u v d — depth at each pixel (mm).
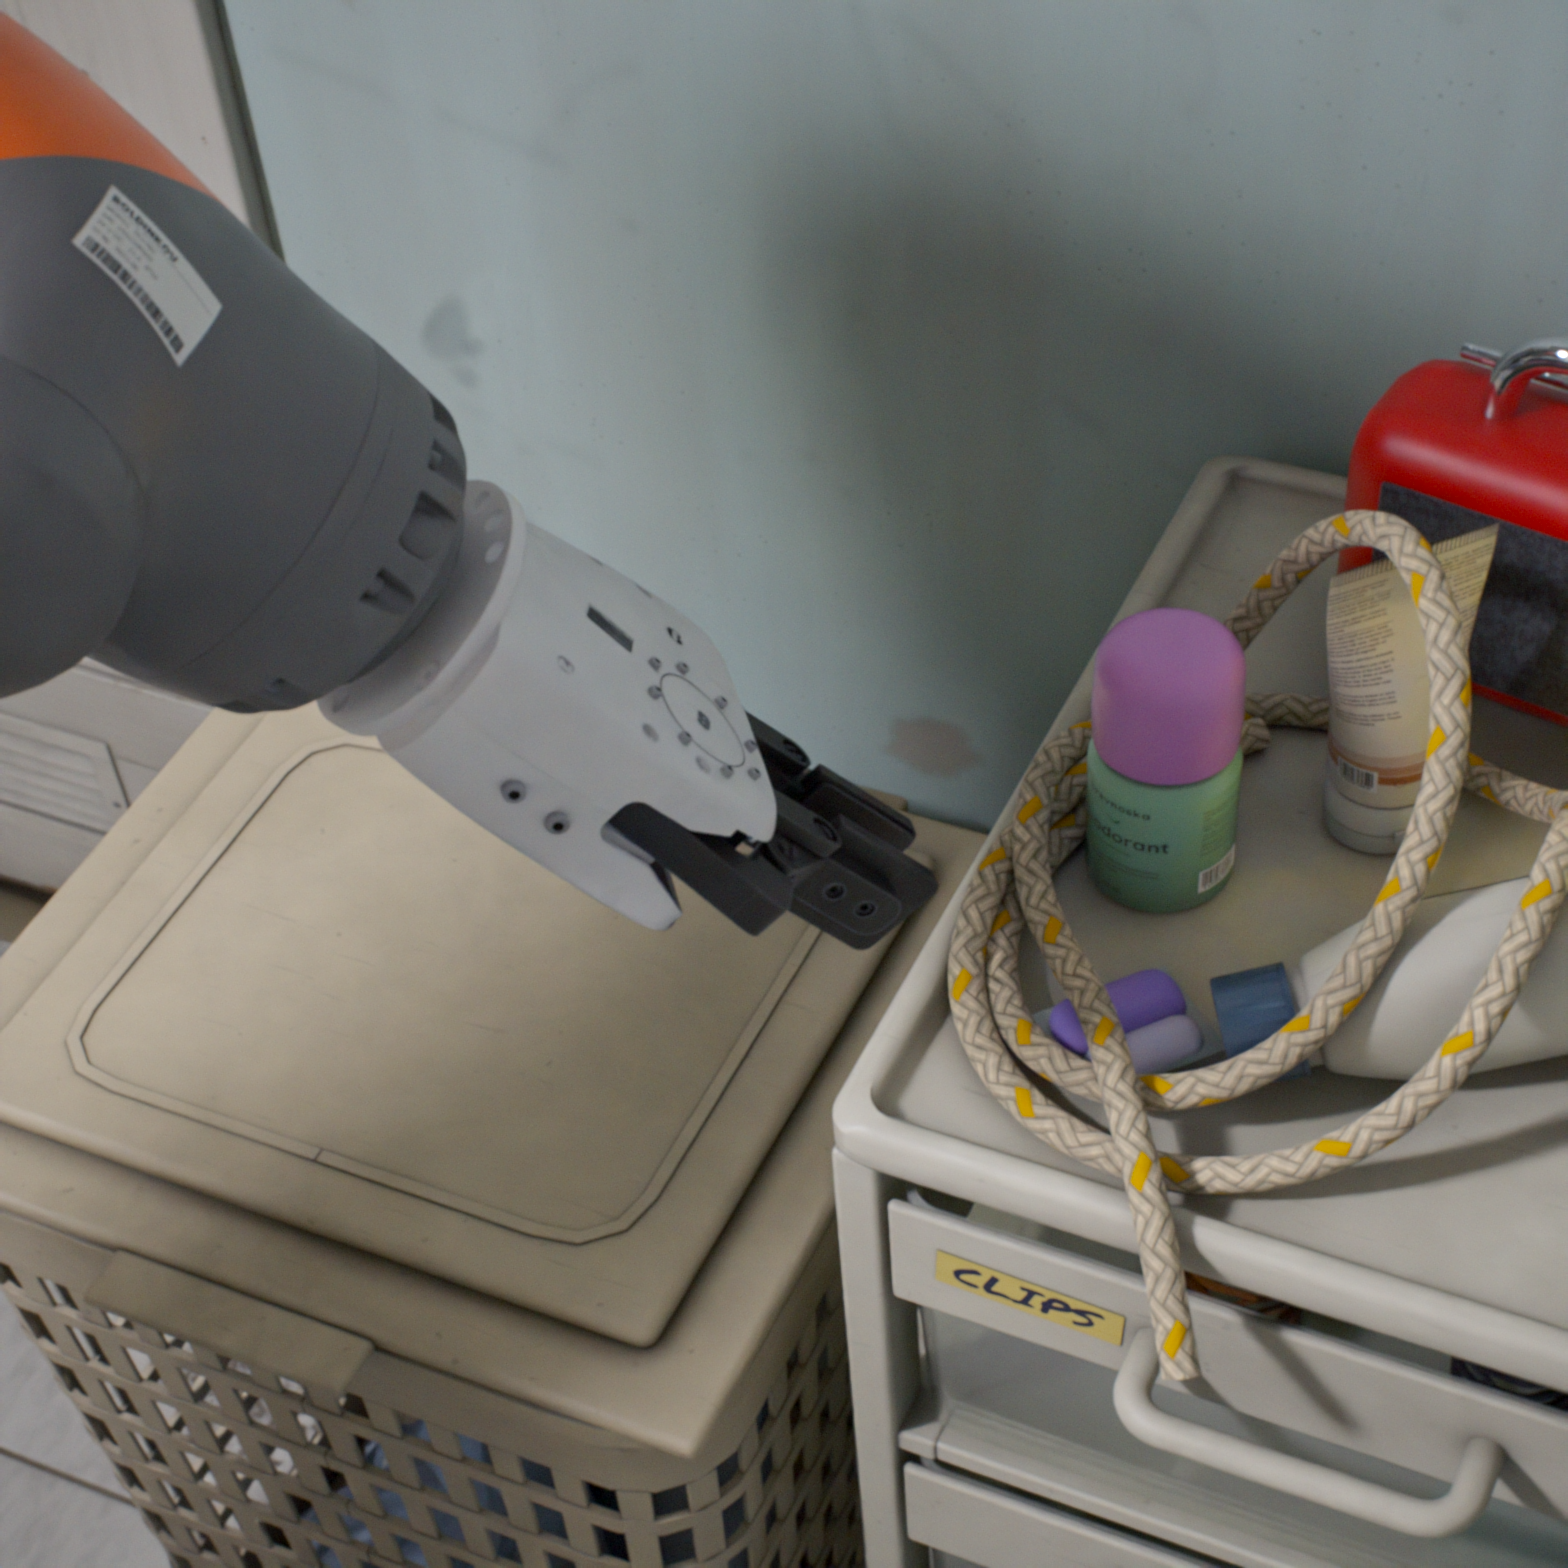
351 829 1204
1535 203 965
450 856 1190
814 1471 1206
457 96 1135
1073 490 1150
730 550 1262
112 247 605
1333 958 845
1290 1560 958
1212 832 898
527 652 700
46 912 1197
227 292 635
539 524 1304
